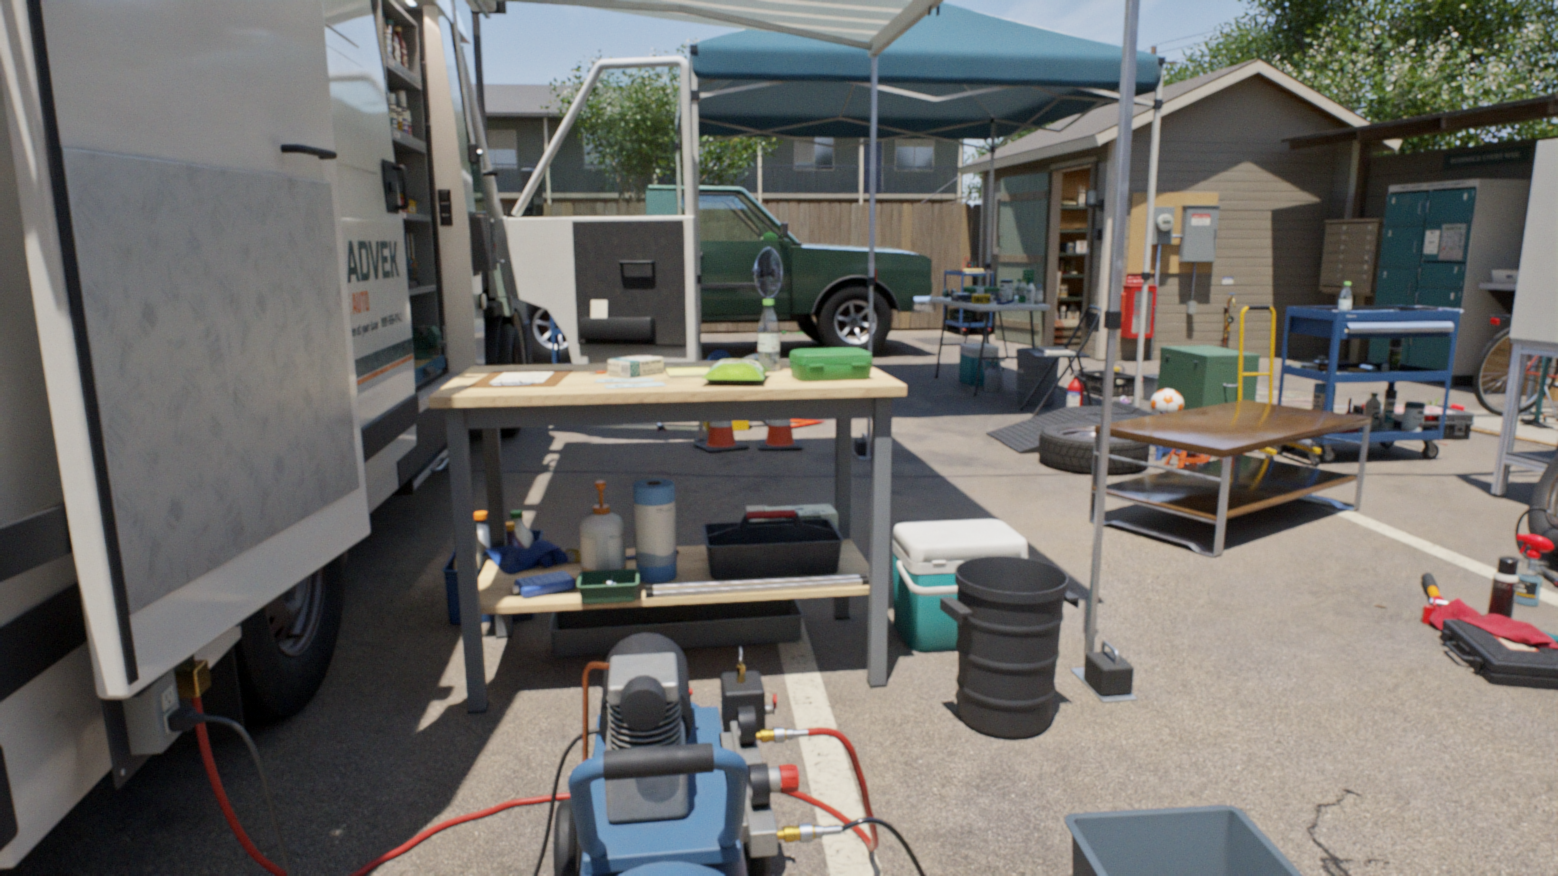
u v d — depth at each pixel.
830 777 2.191
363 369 2.761
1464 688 2.601
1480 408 7.047
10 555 1.204
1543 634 2.709
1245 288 10.039
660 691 1.310
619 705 1.365
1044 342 11.326
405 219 4.061
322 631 2.637
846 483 3.026
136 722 1.465
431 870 1.864
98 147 1.287
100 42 1.289
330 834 1.978
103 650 1.332
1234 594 3.320
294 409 1.788
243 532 1.622
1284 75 9.405
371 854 1.912
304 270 1.823
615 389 2.388
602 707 1.491
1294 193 9.900
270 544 1.720
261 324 1.676
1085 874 1.680
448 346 4.566
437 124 4.361
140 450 1.363
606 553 2.634
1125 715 2.471
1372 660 2.783
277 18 1.735
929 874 1.849
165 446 1.418
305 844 1.944
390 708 2.523
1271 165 9.805
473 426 2.356
